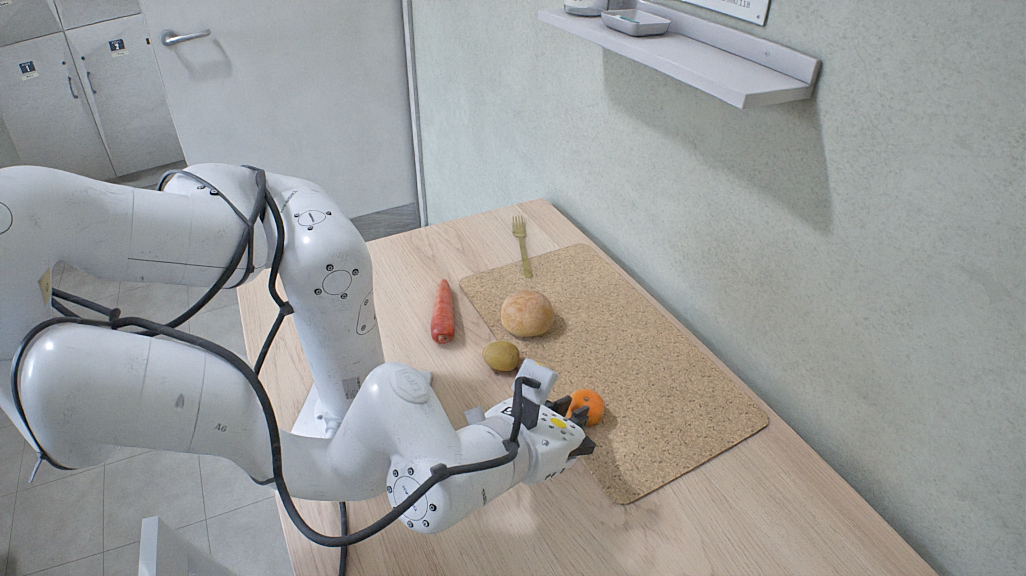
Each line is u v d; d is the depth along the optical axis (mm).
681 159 820
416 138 2019
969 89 422
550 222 1135
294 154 1910
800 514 616
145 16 1425
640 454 689
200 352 388
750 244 741
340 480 483
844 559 565
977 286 465
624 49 682
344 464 476
